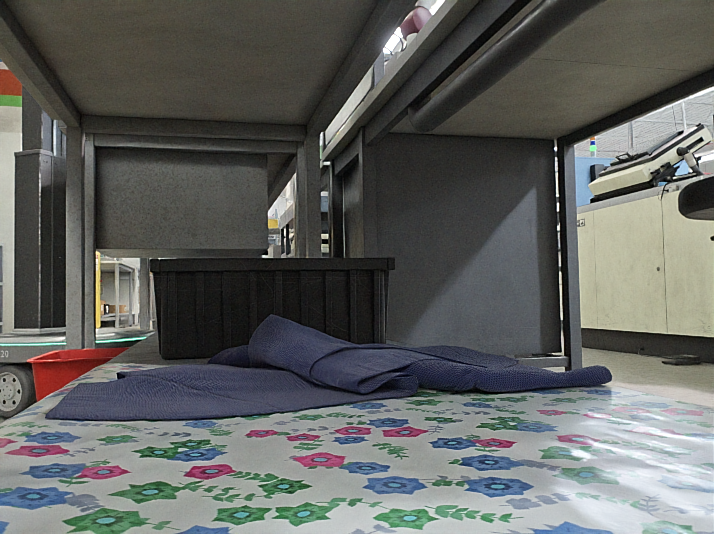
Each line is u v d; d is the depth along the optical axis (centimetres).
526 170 198.0
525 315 195.4
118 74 136.0
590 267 399.7
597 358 346.9
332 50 125.2
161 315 73.5
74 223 162.3
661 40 123.5
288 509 20.2
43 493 21.5
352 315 78.1
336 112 167.1
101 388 42.5
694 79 144.8
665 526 18.0
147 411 36.3
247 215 195.4
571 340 193.3
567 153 196.1
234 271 74.7
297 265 76.1
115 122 166.2
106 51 123.4
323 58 129.3
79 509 20.0
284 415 36.5
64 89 144.8
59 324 226.5
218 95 151.3
